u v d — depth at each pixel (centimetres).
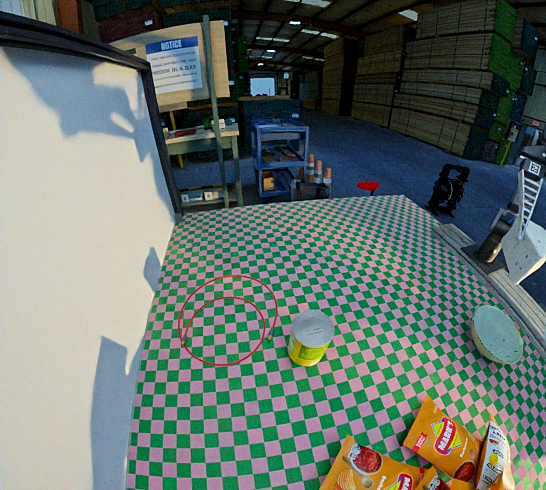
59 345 19.5
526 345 29.4
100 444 19.6
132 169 47.4
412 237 68.3
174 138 163.3
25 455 8.9
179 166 394.1
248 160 391.3
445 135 539.9
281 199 252.0
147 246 53.8
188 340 43.3
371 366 36.2
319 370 37.0
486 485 10.2
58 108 20.8
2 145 12.9
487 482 10.5
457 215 216.9
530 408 18.5
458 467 15.5
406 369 34.3
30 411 12.0
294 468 23.6
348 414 29.6
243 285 55.6
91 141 30.1
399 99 713.7
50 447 12.1
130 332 38.1
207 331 45.1
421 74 552.4
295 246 67.3
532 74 269.5
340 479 18.8
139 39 105.9
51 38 13.6
